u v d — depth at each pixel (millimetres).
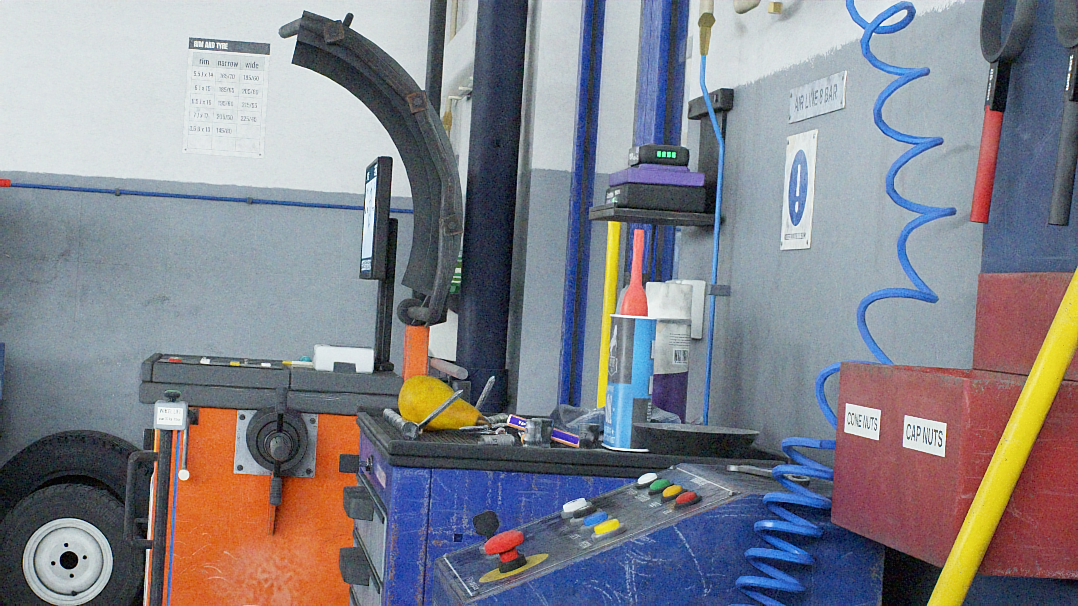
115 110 7643
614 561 2085
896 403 1863
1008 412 1697
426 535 2474
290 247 7727
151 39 7656
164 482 4528
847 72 2666
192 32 7674
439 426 2853
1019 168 1985
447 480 2476
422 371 5417
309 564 5417
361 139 7755
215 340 7697
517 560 2151
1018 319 1950
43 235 7617
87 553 7100
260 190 7711
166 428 4480
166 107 7666
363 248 6018
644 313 2746
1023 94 1987
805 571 2109
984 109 2005
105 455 7220
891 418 1875
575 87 5609
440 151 4798
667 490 2223
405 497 2470
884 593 2386
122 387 7658
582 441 2594
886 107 2492
